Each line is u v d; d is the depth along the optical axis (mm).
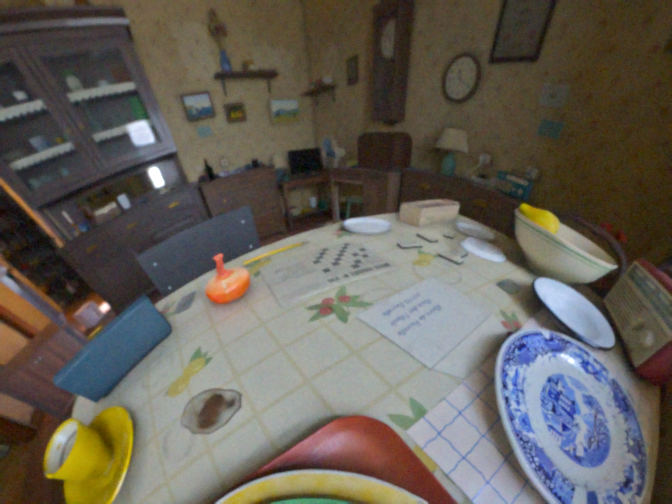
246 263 345
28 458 729
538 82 396
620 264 361
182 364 228
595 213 662
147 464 166
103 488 140
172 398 204
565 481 153
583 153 506
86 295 2042
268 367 225
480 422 199
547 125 517
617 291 290
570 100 378
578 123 427
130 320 173
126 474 158
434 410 204
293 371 223
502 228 953
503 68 424
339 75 875
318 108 1249
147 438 180
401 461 172
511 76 435
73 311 1811
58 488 685
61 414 796
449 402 209
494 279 335
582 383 219
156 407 198
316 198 2326
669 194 355
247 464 176
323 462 176
